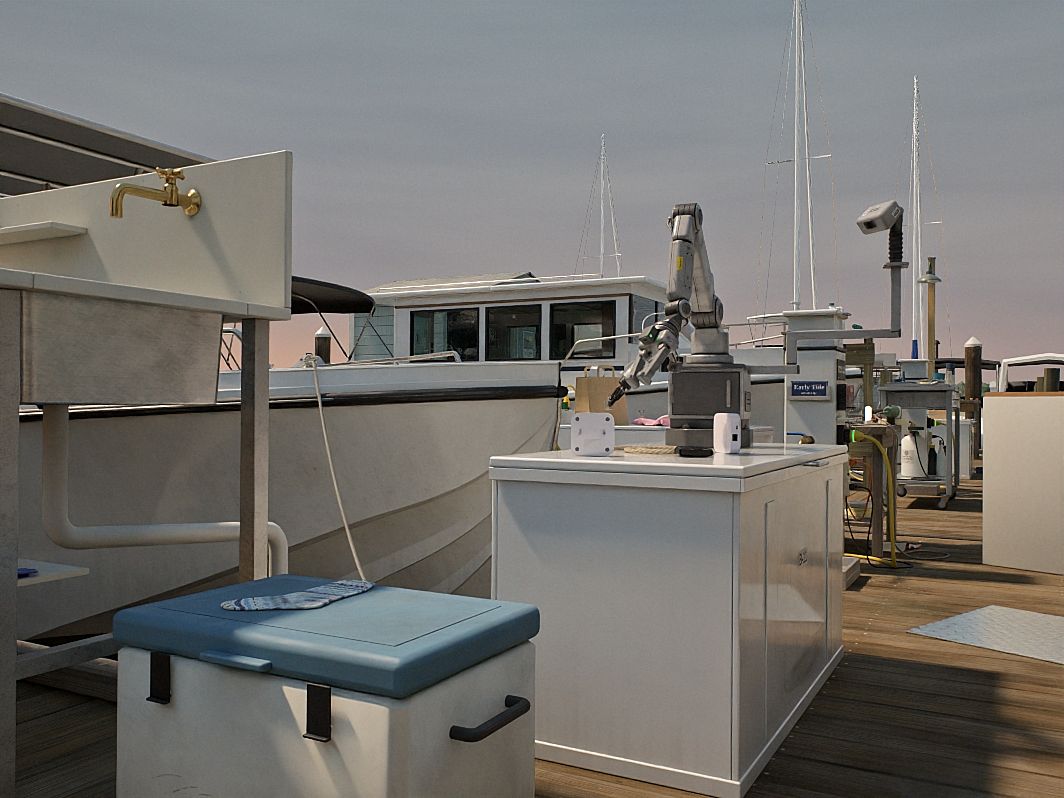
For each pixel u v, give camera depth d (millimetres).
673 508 1680
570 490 1781
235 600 1448
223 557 3250
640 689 1708
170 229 1992
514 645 1393
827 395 3912
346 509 3239
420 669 1166
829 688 2280
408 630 1283
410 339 10498
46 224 2055
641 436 4887
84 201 2132
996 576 3823
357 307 8946
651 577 1699
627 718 1719
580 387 5194
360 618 1354
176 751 1324
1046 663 2516
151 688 1335
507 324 12426
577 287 9504
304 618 1351
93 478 3223
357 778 1166
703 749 1649
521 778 1405
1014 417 4015
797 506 2041
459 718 1248
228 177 1910
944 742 1915
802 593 2091
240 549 1815
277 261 1842
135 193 1826
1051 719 2064
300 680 1230
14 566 1370
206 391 1718
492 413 3263
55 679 2218
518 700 1350
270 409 3120
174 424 3132
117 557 3272
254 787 1250
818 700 2185
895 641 2742
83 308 1484
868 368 7702
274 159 1849
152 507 3237
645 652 1704
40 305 1419
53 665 1432
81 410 3106
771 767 1775
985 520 4111
